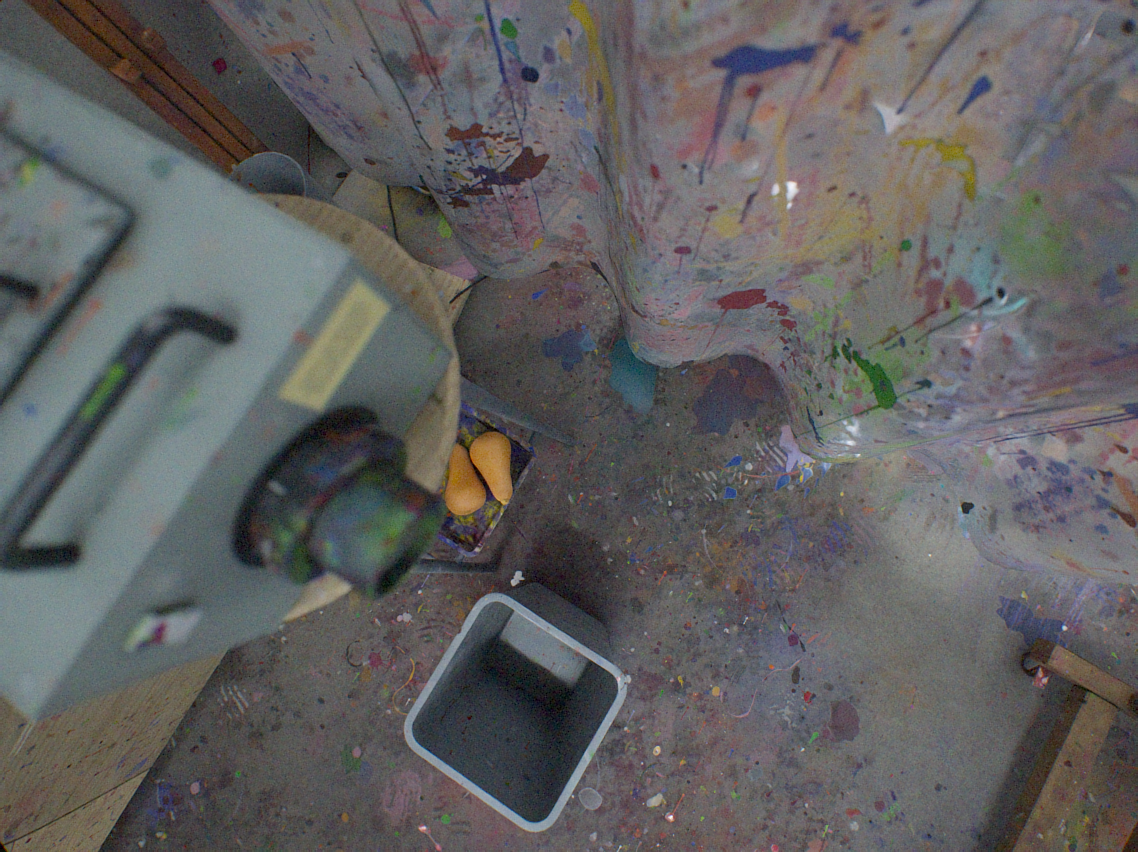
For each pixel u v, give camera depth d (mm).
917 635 1132
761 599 1160
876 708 1114
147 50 737
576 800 1114
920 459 1190
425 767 1139
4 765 695
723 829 1092
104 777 926
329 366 290
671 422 1231
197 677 1031
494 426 910
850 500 1183
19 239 256
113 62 712
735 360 1246
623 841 1097
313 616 1201
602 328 1275
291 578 308
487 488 930
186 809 1149
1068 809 967
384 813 1128
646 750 1123
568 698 1139
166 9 846
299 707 1171
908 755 1096
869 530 1171
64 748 793
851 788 1092
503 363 1273
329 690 1174
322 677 1179
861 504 1181
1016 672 1111
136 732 943
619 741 1128
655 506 1203
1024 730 1093
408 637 1184
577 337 1274
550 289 1297
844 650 1135
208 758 1164
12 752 699
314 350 271
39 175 261
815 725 1114
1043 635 1120
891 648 1131
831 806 1089
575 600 1179
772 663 1138
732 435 1219
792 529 1180
